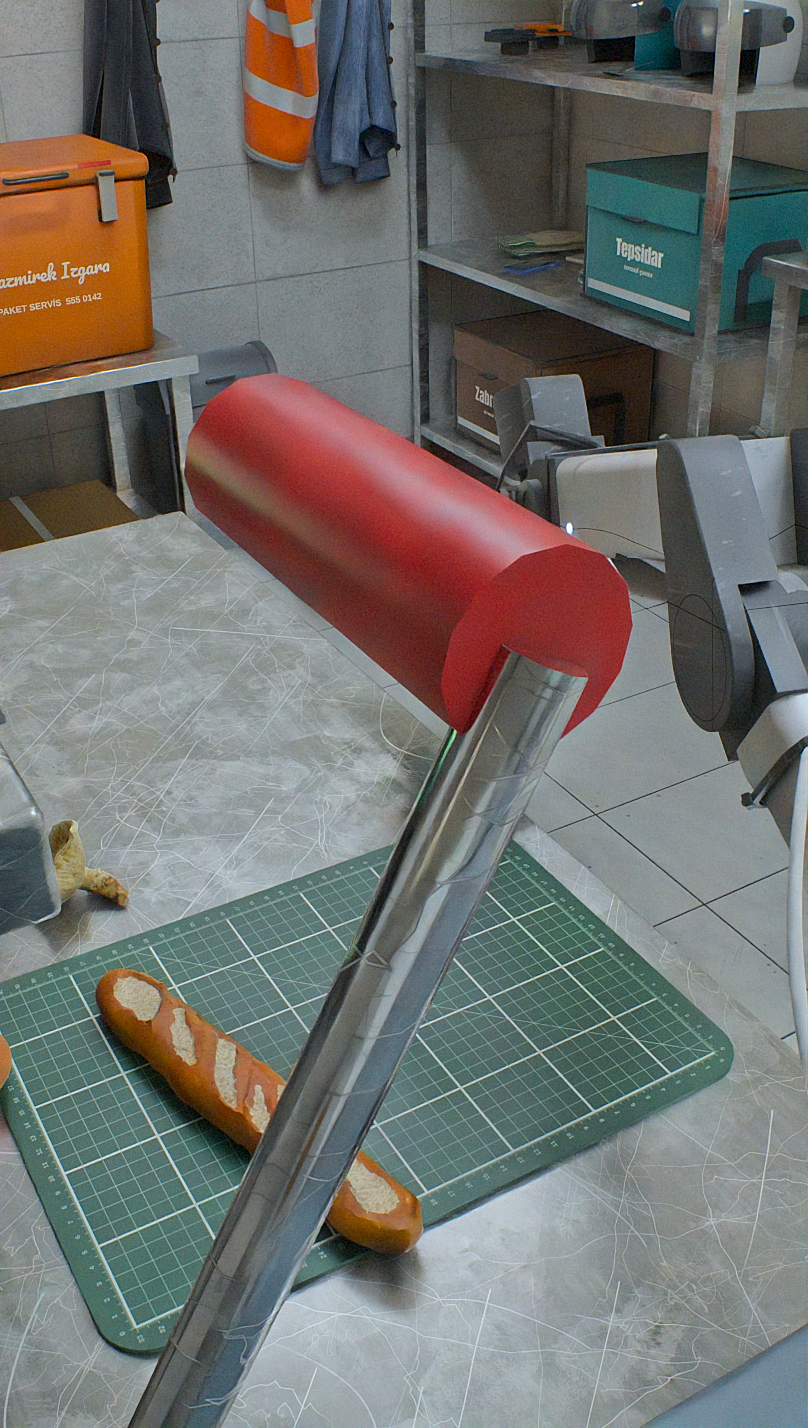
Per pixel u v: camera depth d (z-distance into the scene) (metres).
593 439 0.831
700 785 2.525
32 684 1.080
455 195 3.647
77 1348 0.575
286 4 3.011
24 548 1.310
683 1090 0.695
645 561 3.108
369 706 1.041
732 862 2.322
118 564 1.273
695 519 0.545
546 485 0.766
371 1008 0.181
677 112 3.288
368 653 0.187
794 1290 0.593
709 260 2.633
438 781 0.175
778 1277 0.599
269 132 3.204
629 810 2.461
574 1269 0.607
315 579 0.192
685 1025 0.736
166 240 3.306
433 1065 0.715
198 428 0.225
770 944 2.138
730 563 0.540
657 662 2.931
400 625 0.174
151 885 0.856
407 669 0.175
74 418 3.399
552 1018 0.743
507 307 3.898
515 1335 0.578
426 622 0.168
